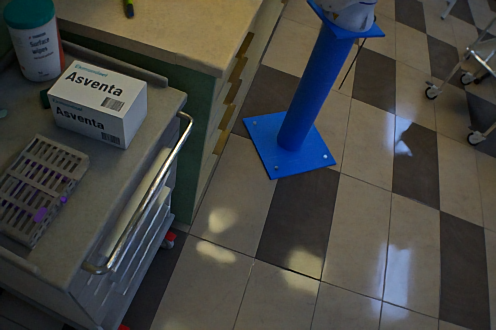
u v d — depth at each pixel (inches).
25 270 22.95
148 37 34.80
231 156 72.92
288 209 68.65
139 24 35.72
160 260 59.08
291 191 70.95
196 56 34.37
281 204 68.98
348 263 64.67
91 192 27.26
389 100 91.74
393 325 59.53
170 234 56.01
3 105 30.08
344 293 61.41
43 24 27.81
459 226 73.74
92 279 29.25
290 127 70.62
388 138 83.93
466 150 87.47
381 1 122.36
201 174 52.88
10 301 50.70
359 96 90.16
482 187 81.47
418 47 109.86
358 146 80.66
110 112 26.73
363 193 73.81
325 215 69.35
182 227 62.96
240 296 58.18
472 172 83.55
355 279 63.17
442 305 63.02
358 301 61.00
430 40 114.26
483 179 83.03
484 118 96.75
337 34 48.88
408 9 123.59
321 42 55.05
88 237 25.32
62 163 26.73
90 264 24.61
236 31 37.65
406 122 88.37
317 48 56.39
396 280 64.36
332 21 50.05
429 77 101.71
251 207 67.49
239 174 70.95
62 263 23.95
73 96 26.96
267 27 73.38
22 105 30.45
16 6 27.74
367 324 58.96
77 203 26.55
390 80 96.63
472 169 84.13
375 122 86.05
